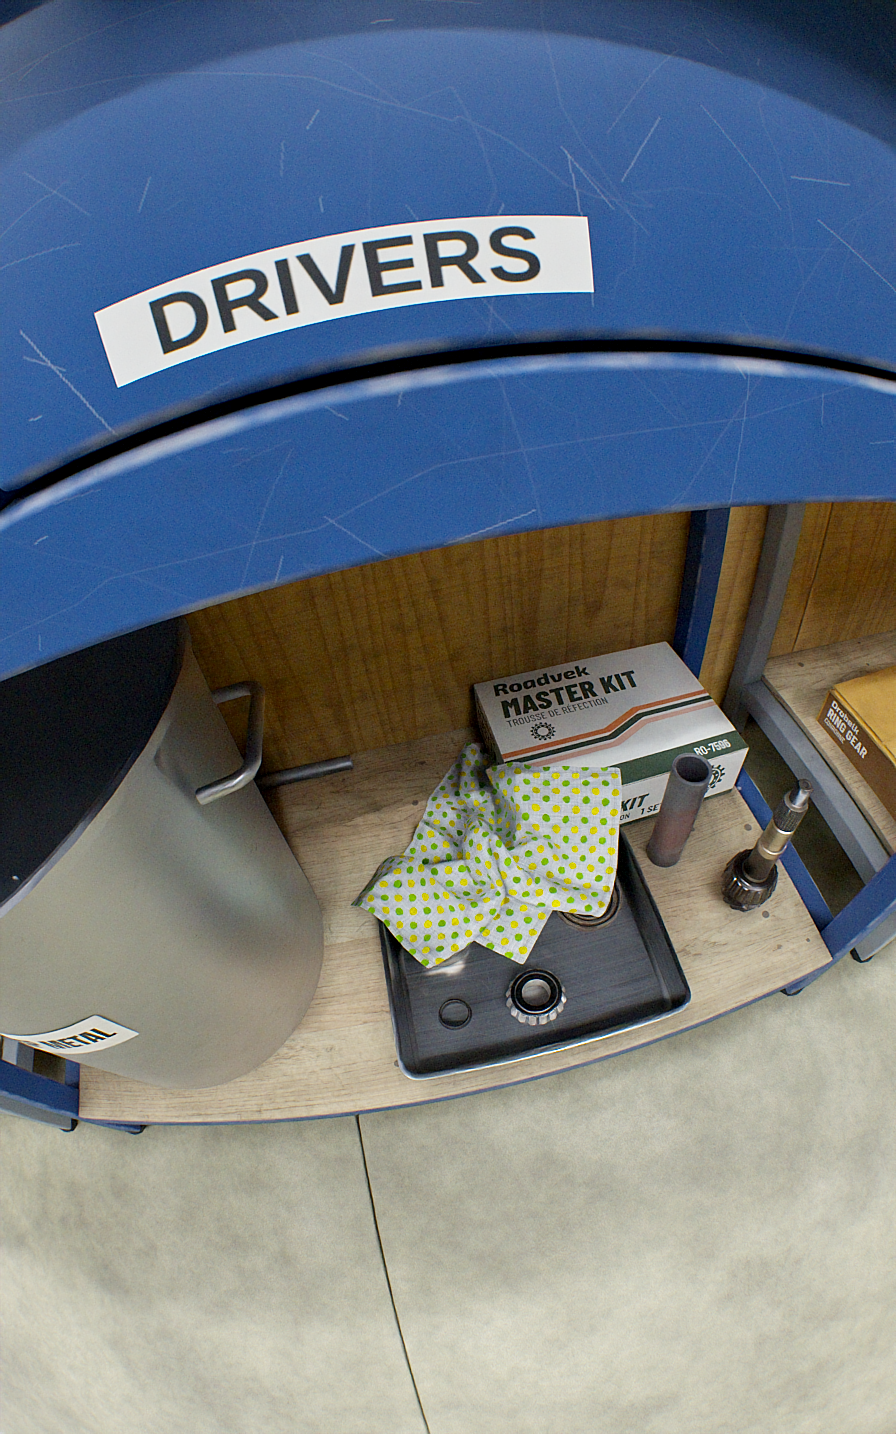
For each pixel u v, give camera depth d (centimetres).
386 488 7.6
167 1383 28.9
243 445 6.6
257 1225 50.6
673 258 5.3
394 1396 31.4
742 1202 44.9
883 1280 27.9
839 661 85.0
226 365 5.8
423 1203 52.5
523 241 5.1
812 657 86.6
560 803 62.2
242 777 36.2
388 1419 28.3
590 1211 48.9
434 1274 45.2
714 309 5.9
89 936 28.4
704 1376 27.0
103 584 7.5
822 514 68.5
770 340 6.3
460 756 81.8
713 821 67.8
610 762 65.3
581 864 63.1
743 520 68.0
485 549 66.0
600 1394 28.6
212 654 68.8
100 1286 40.0
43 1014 28.6
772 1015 61.8
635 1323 36.1
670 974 52.6
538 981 55.4
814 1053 56.2
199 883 37.1
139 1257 45.0
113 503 6.7
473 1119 60.0
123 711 59.6
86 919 27.9
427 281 5.4
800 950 53.3
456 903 59.5
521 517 8.3
